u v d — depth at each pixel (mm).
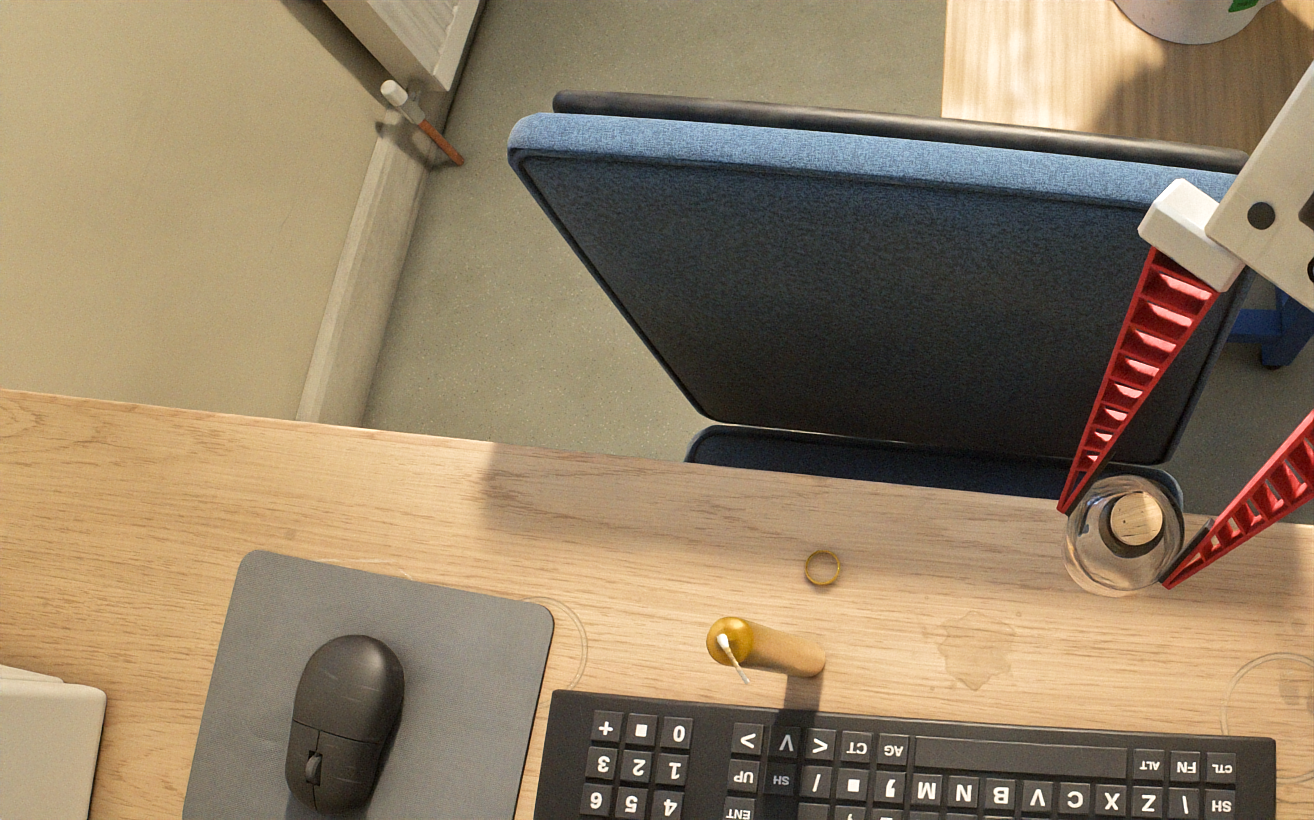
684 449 1395
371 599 609
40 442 622
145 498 618
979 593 635
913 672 622
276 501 623
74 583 601
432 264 1439
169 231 998
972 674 623
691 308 669
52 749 530
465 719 596
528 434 1388
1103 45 925
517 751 594
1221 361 1464
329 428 637
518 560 624
